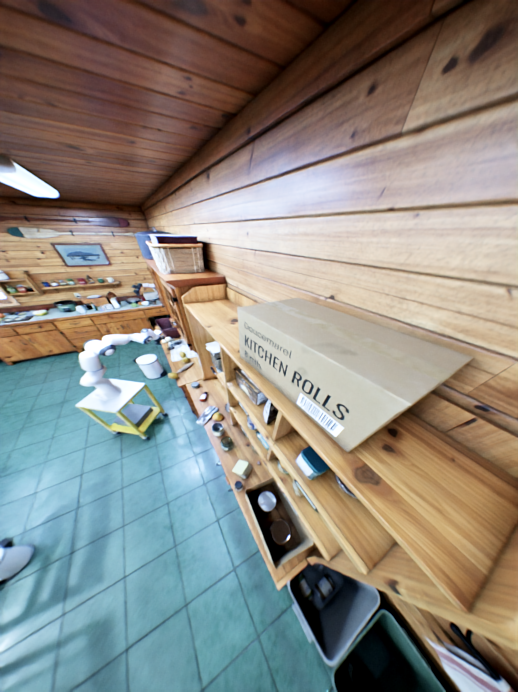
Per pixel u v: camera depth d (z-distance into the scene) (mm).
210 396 1597
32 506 1536
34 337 2973
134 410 2048
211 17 334
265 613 1125
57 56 417
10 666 974
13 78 482
